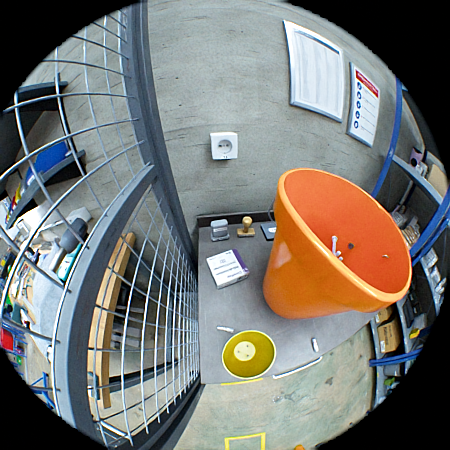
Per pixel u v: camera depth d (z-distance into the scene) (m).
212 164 0.378
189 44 0.100
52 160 0.174
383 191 0.385
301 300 0.145
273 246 0.213
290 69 0.135
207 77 0.186
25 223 0.391
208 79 0.191
